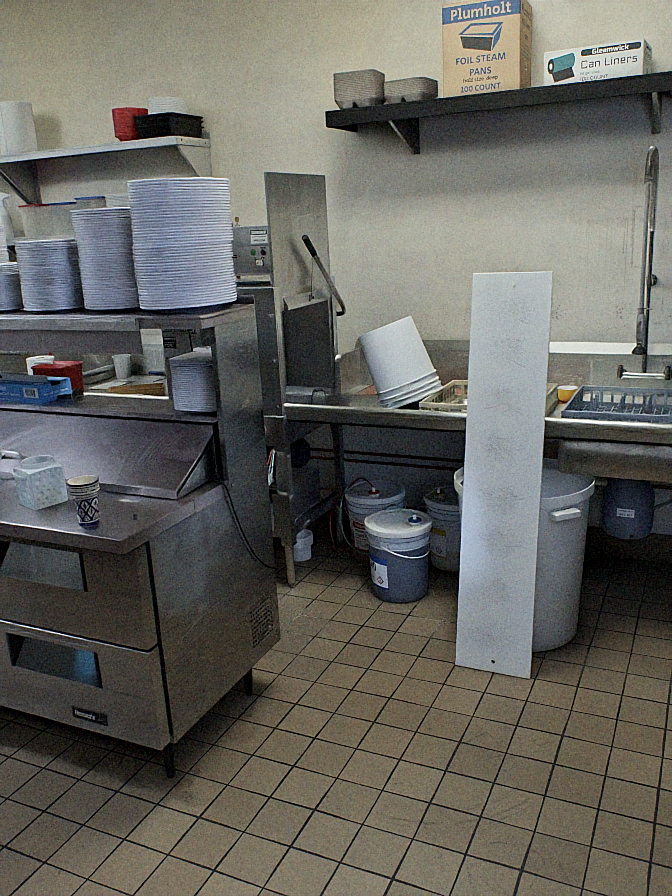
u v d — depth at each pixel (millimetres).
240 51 4226
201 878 2216
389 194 4098
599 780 2513
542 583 3149
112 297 2609
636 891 2100
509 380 2994
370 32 3917
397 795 2494
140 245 2447
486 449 3056
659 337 3742
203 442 2614
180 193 2402
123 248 2580
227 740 2804
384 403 3667
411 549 3641
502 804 2433
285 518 3820
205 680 2617
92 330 2631
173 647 2441
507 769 2585
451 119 3868
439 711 2905
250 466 2771
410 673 3156
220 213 2510
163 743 2437
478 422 3059
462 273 4051
